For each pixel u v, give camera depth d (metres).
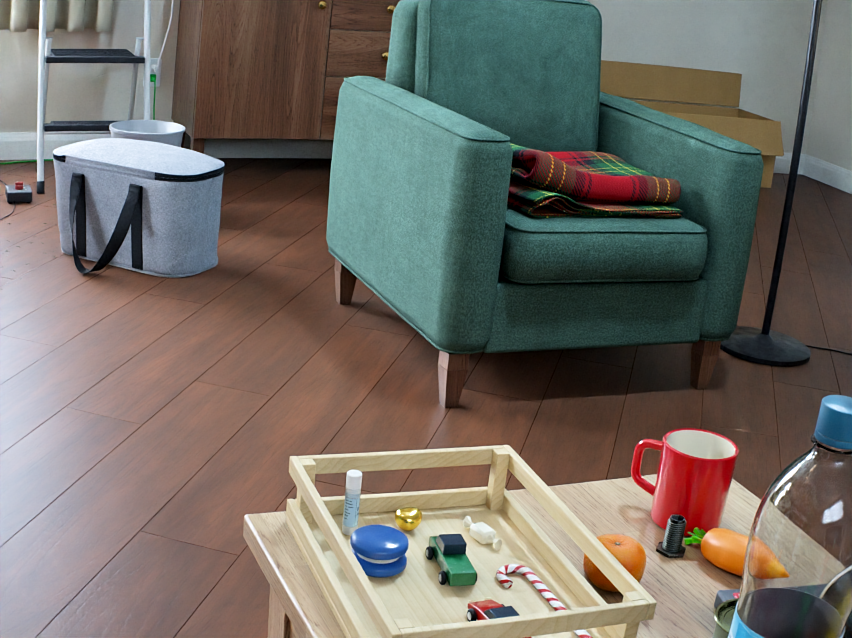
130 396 2.594
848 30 5.804
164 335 2.969
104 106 4.747
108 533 2.028
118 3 4.626
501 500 1.314
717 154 2.798
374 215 2.950
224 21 4.398
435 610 1.109
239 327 3.081
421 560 1.196
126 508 2.121
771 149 5.579
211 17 4.374
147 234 3.363
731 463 1.291
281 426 2.538
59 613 1.773
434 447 2.520
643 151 3.075
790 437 2.753
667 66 5.680
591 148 3.233
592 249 2.670
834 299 3.935
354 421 2.603
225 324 3.091
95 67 4.678
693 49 5.713
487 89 3.052
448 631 0.961
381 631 0.969
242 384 2.729
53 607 1.786
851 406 0.768
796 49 5.950
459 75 3.024
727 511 1.379
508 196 2.761
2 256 3.440
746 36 5.806
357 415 2.635
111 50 4.418
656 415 2.807
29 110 4.629
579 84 3.165
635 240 2.711
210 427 2.492
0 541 1.947
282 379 2.783
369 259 2.996
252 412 2.589
